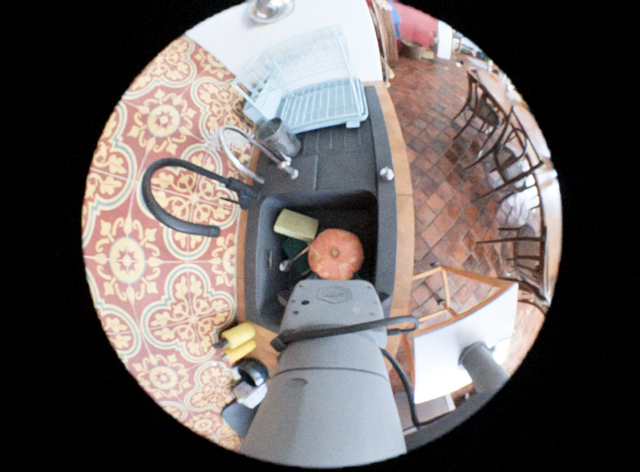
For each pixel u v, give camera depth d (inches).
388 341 11.85
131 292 5.09
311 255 18.06
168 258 10.27
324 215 24.03
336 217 23.30
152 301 7.34
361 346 2.61
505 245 26.48
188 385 6.36
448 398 15.59
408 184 13.22
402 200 13.32
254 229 18.93
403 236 12.96
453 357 8.39
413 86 44.07
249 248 18.91
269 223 20.66
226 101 14.24
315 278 9.28
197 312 12.72
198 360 10.15
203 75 8.42
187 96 8.20
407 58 45.08
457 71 30.80
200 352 11.03
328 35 8.13
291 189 17.53
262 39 7.68
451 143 37.97
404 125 45.37
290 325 3.88
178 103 7.57
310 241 21.22
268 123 15.06
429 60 38.22
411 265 12.35
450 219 37.49
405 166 13.45
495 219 29.46
